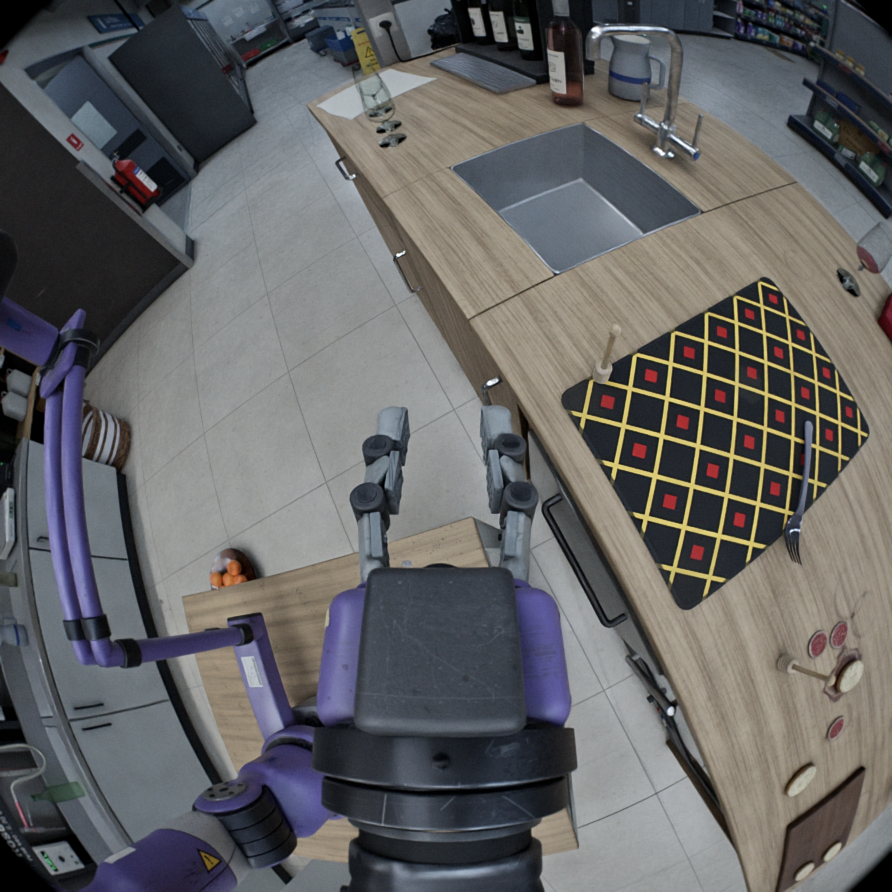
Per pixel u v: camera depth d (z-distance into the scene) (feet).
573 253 2.246
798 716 0.858
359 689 0.197
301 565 4.797
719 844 2.301
